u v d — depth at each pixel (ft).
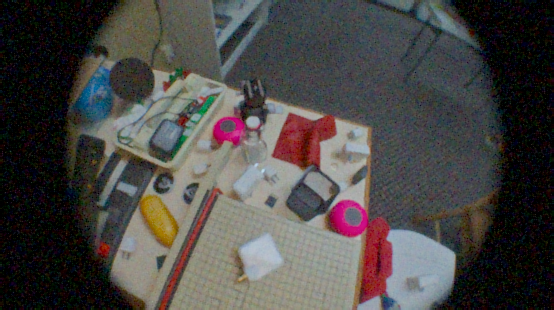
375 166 4.647
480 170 5.052
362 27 8.318
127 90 1.445
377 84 6.276
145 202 1.247
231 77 5.569
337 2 9.487
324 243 1.237
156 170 1.509
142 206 1.234
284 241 1.216
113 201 1.279
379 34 8.220
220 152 1.424
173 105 1.597
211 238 1.169
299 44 6.863
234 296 1.026
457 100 6.609
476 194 4.604
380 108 5.703
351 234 1.298
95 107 1.491
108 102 1.630
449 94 6.707
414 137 5.304
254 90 1.543
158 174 1.495
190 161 1.588
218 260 1.112
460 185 4.685
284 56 6.379
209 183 1.287
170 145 1.349
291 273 1.126
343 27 8.031
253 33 6.698
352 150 1.644
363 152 1.649
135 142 1.329
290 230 1.255
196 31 4.015
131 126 1.429
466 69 8.154
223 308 0.986
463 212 2.811
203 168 1.481
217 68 4.799
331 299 1.073
